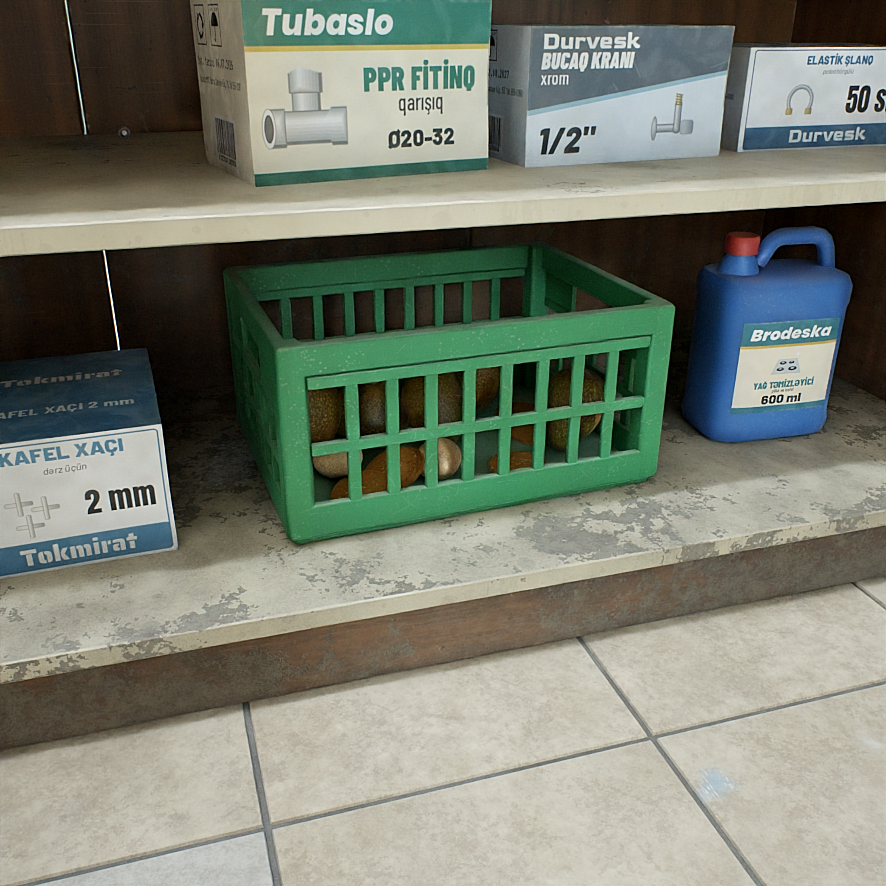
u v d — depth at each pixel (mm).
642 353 928
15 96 1034
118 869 672
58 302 1139
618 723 812
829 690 853
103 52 1043
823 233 1040
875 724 812
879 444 1084
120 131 1020
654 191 738
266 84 720
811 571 988
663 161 887
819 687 857
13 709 766
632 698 842
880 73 964
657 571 920
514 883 662
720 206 760
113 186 747
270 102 726
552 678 867
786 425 1084
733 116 948
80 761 769
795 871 672
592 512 933
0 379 908
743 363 1038
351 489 861
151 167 841
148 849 688
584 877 667
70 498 811
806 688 856
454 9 767
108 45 1041
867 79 962
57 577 822
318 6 716
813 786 747
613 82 848
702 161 888
